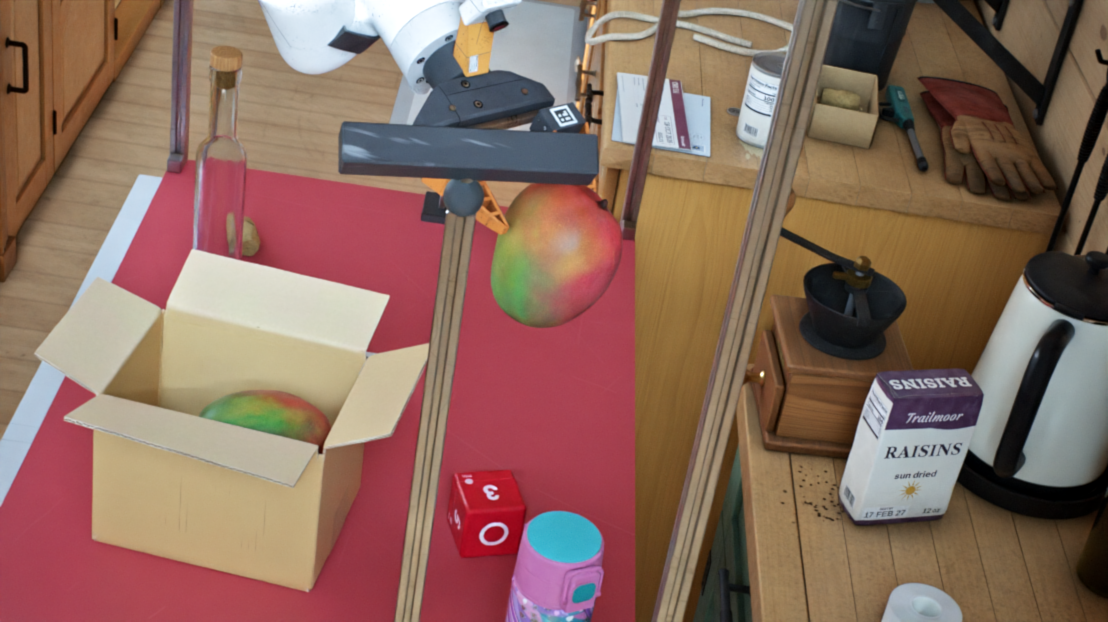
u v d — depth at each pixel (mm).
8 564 1521
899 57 2646
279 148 3935
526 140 1116
